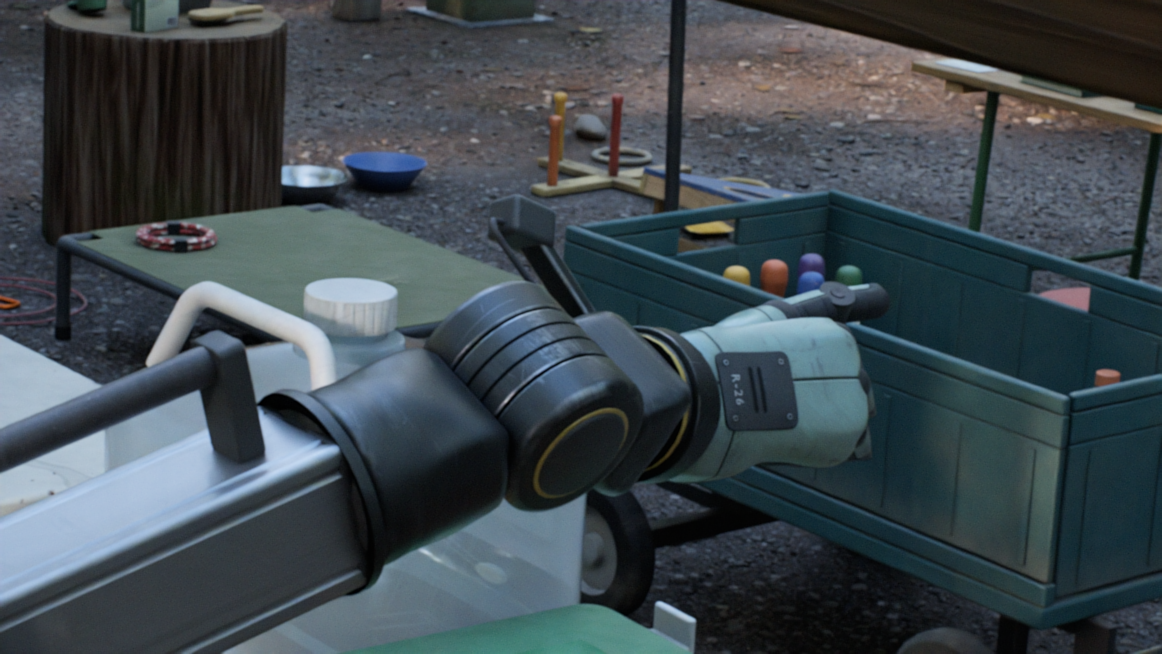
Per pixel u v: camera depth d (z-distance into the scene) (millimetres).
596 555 4056
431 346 1198
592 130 7069
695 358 1259
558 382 1172
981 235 4130
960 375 3515
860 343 3640
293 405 1148
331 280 1679
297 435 1137
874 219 4286
